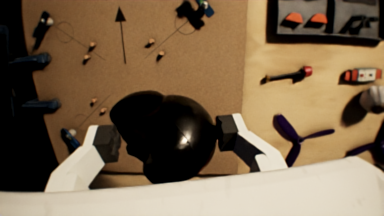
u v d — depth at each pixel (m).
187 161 0.105
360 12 0.244
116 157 0.110
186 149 0.104
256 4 0.256
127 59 0.277
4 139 1.426
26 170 1.510
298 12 0.253
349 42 0.263
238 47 0.262
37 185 1.582
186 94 0.290
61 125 0.324
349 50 0.267
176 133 0.105
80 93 0.300
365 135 0.315
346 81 0.284
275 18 0.256
